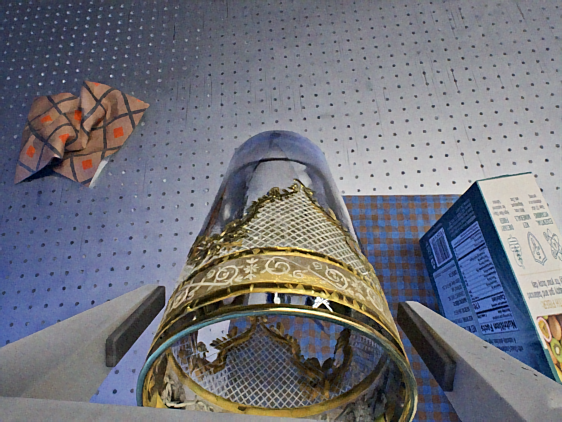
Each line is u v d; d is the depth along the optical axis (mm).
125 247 576
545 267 316
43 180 645
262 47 711
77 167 628
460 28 685
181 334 74
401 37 689
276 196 117
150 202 603
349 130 621
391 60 671
